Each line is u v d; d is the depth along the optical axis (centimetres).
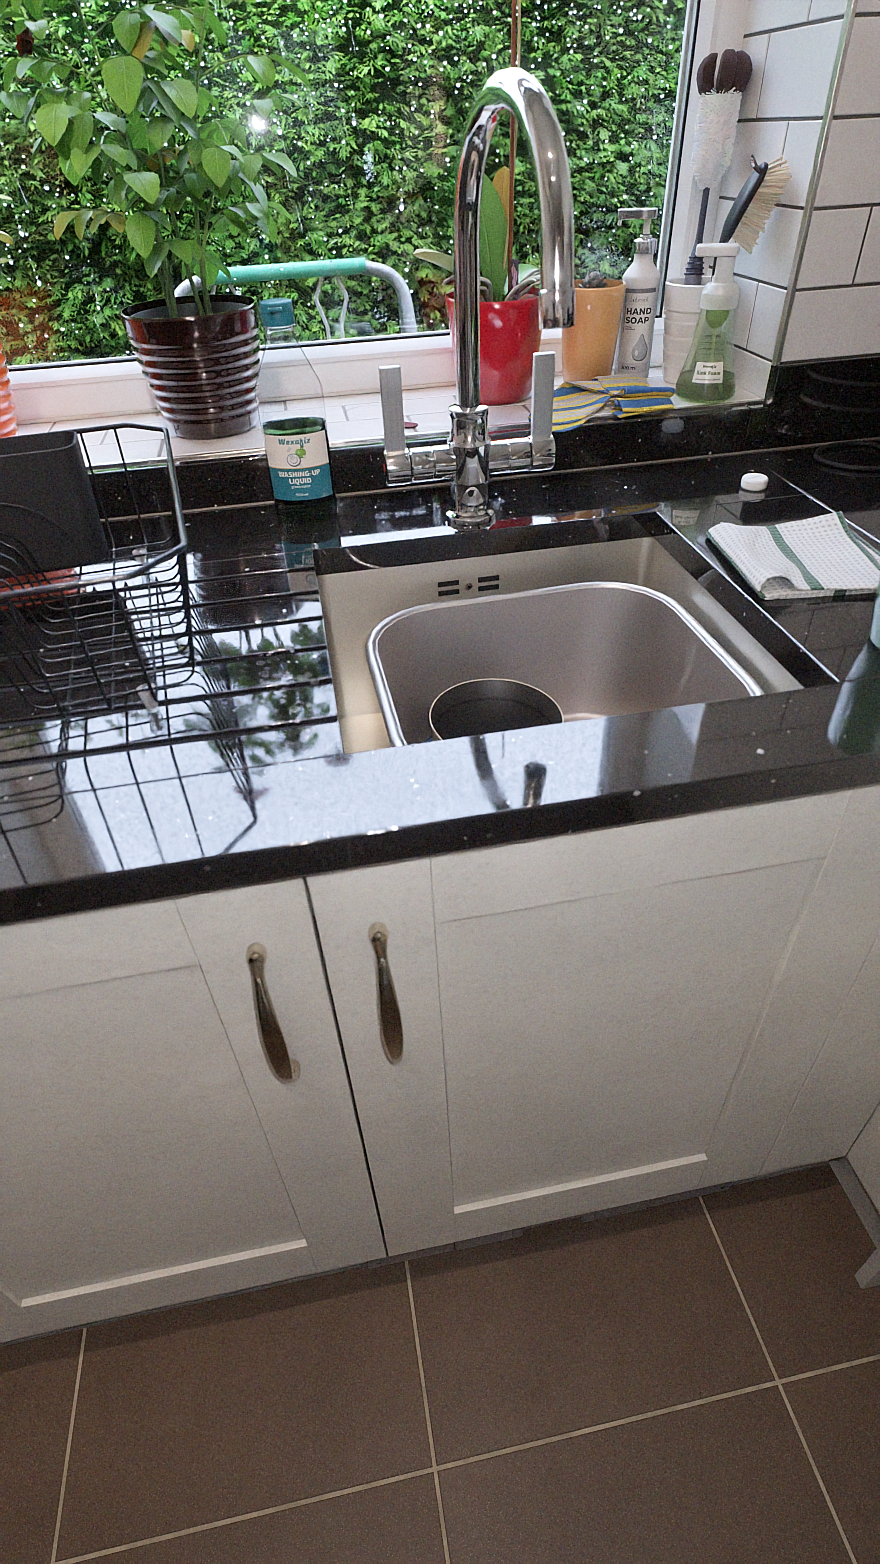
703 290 94.9
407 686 87.8
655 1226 115.6
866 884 67.8
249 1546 91.1
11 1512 94.2
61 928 53.6
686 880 62.8
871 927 72.2
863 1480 93.4
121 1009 61.2
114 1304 93.9
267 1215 88.1
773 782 53.8
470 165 67.0
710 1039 81.4
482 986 68.1
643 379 104.0
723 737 56.0
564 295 58.2
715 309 94.5
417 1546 90.6
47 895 48.2
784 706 58.6
